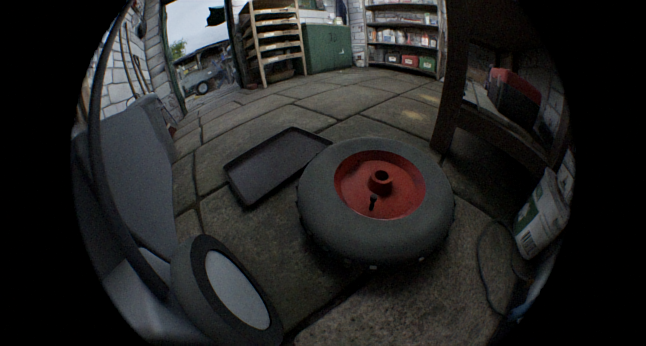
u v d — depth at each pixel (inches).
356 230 9.22
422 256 7.68
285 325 6.59
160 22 22.25
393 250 7.93
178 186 18.76
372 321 6.44
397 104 34.08
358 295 8.28
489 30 10.89
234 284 5.67
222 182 18.83
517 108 8.29
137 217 3.62
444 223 8.48
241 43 60.49
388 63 84.61
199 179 19.69
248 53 65.19
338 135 24.60
